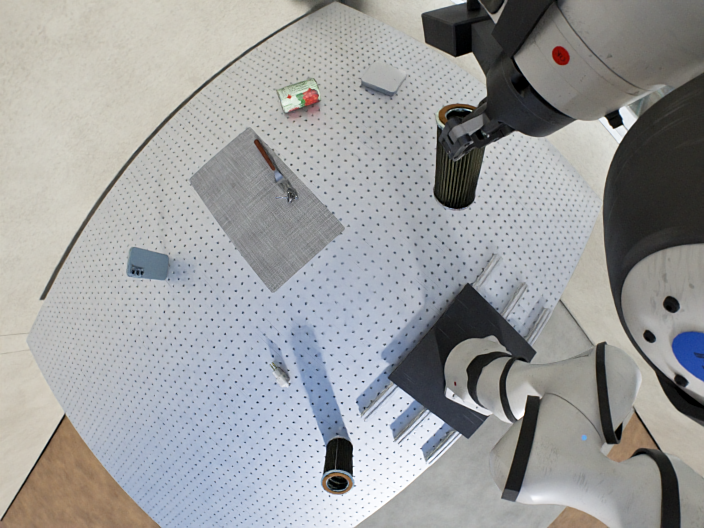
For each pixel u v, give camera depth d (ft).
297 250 2.045
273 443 1.825
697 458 2.740
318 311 1.990
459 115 0.969
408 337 1.977
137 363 1.870
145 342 1.903
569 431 0.655
